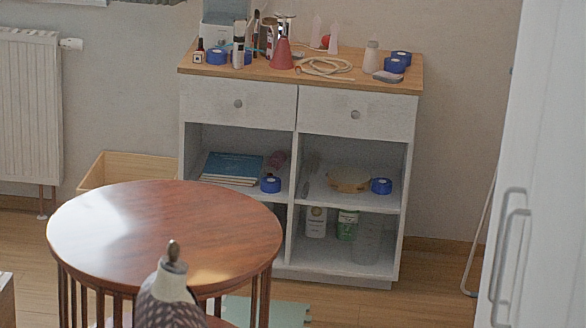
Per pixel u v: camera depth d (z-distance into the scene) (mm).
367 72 3707
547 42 1942
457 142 4095
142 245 2556
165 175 4236
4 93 4101
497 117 4039
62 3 4028
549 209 1746
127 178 4257
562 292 1565
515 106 2300
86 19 4044
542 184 1841
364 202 3861
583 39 1596
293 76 3644
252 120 3711
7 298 3117
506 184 2321
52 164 4197
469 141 4088
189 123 3863
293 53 3816
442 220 4231
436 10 3899
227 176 3917
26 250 4086
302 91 3650
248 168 3975
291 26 3977
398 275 3919
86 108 4189
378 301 3912
